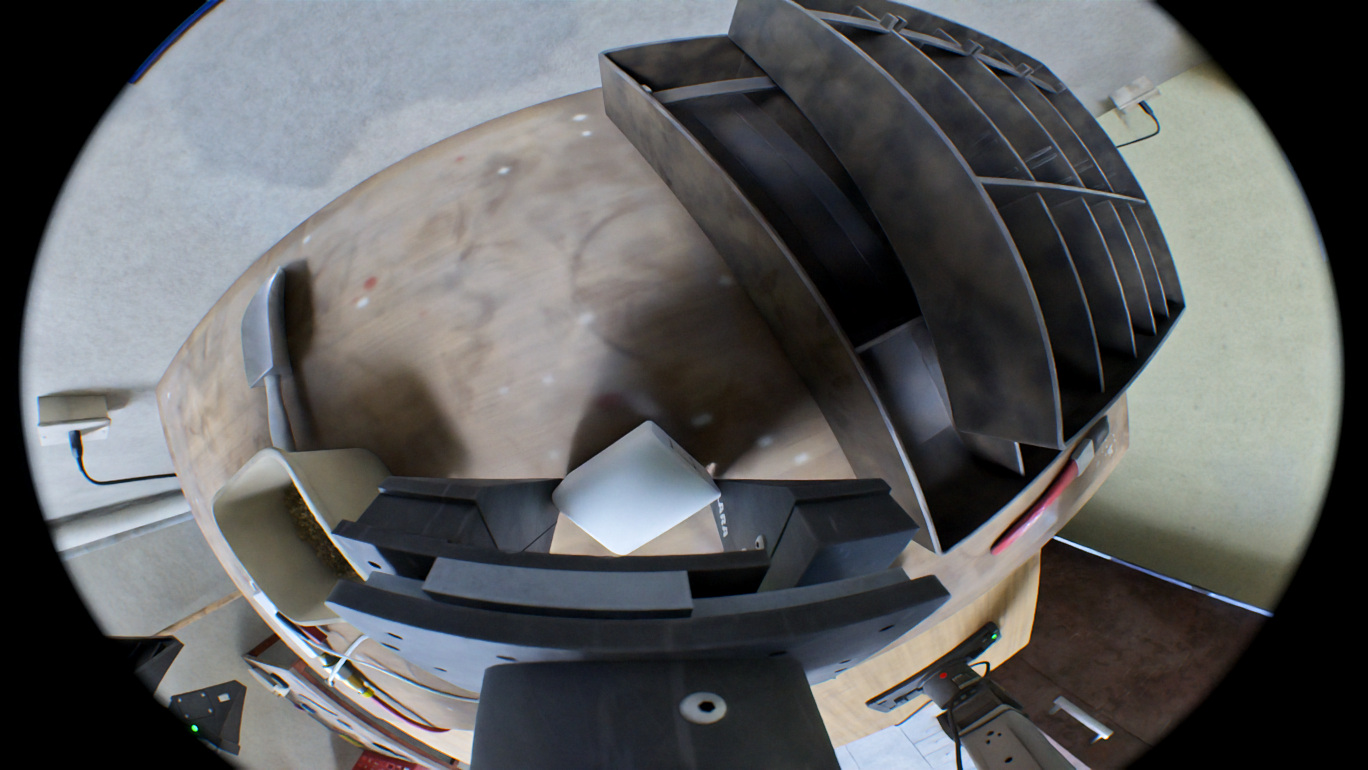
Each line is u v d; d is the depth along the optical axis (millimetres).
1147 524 418
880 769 566
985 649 227
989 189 78
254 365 133
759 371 172
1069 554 699
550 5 81
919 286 114
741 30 100
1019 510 189
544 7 81
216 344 138
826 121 107
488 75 122
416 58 83
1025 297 72
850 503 71
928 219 94
